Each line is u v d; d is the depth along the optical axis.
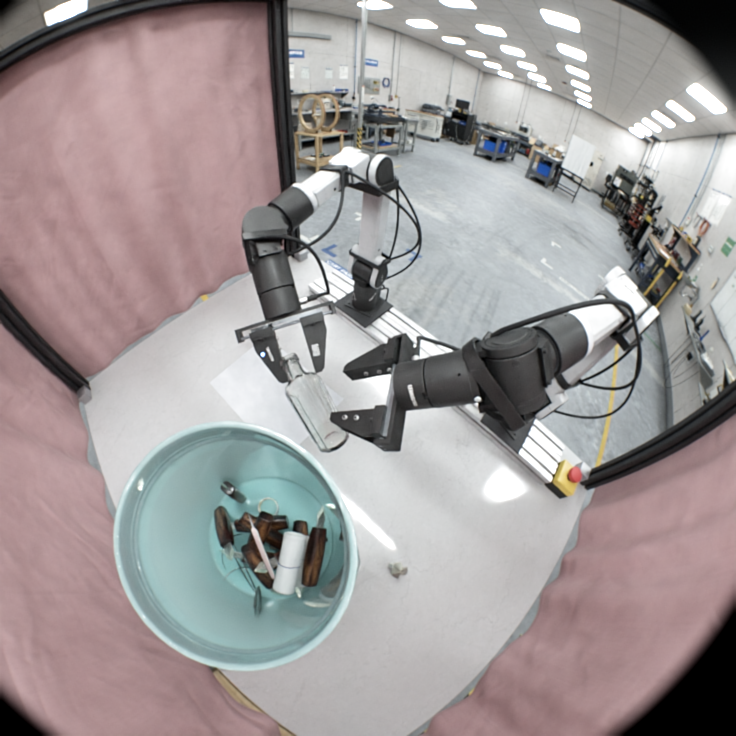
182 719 0.111
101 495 0.458
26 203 0.286
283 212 0.352
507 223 3.124
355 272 0.676
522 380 0.202
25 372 0.393
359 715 0.218
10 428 0.266
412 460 0.564
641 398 1.475
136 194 0.494
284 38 0.388
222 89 0.452
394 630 0.347
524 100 6.777
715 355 0.793
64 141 0.276
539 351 0.197
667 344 1.727
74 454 0.470
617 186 4.521
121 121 0.349
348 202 3.151
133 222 0.537
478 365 0.223
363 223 0.566
